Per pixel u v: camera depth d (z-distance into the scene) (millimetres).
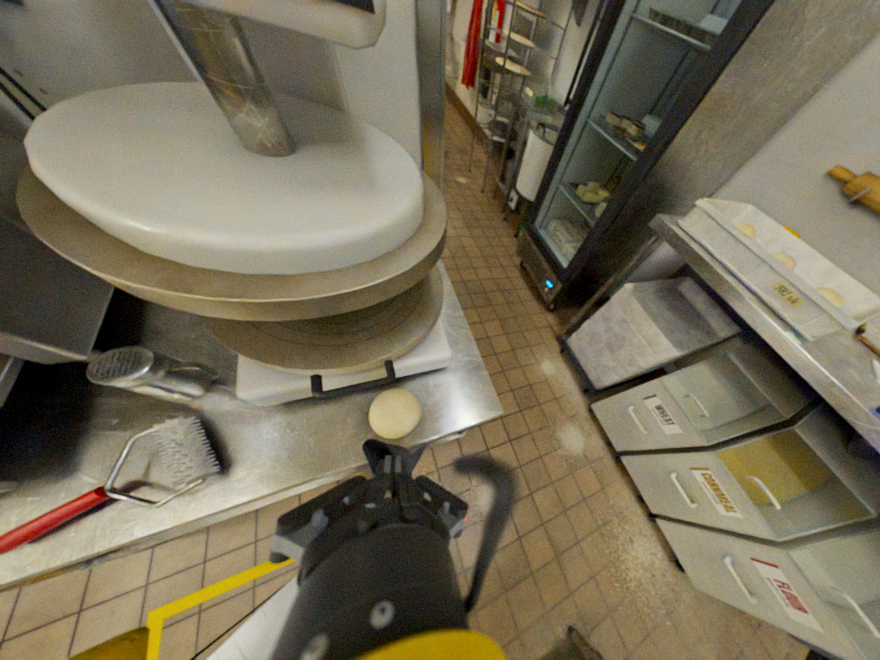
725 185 1104
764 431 809
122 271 176
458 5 2800
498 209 2345
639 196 983
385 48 403
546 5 1734
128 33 320
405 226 261
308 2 124
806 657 1056
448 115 3290
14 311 288
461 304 1587
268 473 356
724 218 723
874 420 539
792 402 821
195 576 735
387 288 249
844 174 800
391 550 84
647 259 1510
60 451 313
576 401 1432
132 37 323
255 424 382
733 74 677
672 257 1378
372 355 356
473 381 522
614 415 1173
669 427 922
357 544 87
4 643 604
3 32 293
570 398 1431
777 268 649
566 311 1829
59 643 623
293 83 326
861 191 773
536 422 1294
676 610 1019
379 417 390
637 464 1114
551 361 1539
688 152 868
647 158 844
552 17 1712
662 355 939
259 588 755
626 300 1025
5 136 319
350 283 224
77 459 314
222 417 376
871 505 671
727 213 899
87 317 354
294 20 131
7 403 323
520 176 1836
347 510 151
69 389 346
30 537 263
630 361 1081
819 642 666
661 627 975
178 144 209
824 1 595
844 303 770
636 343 1031
